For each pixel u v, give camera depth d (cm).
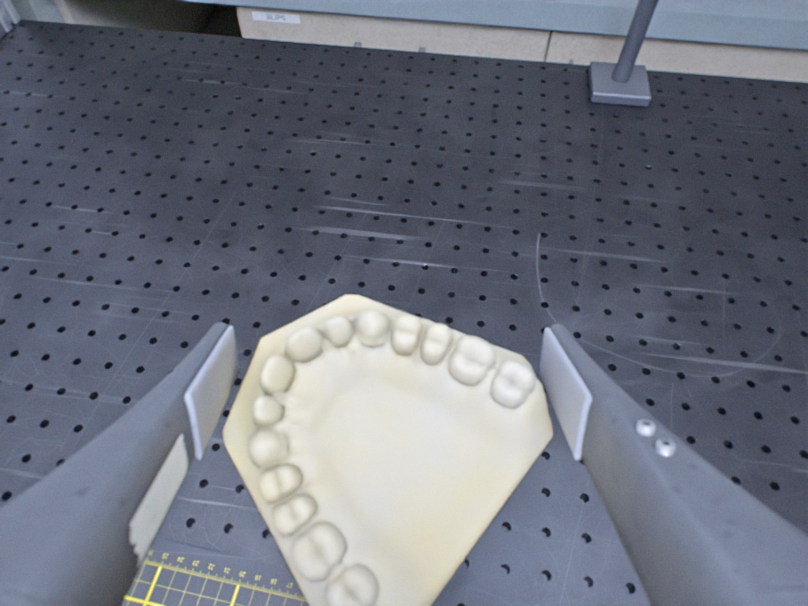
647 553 7.9
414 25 85.0
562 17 79.7
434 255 48.3
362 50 65.5
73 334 43.9
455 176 53.8
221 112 59.1
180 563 34.4
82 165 54.6
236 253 48.4
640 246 48.9
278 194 52.4
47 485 7.6
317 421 11.8
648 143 56.5
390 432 12.0
